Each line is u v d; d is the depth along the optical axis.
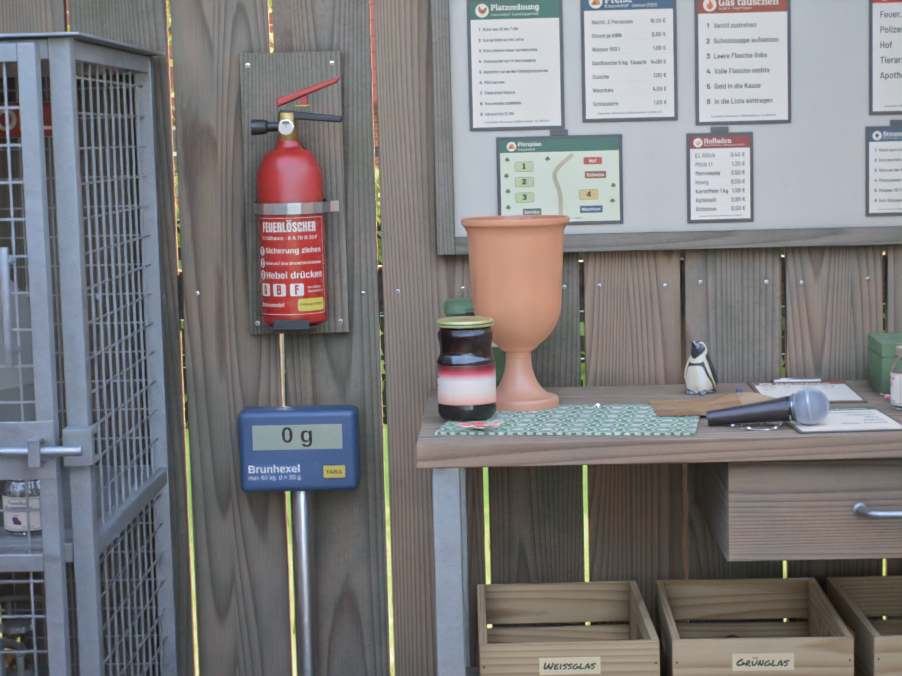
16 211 3.146
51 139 3.132
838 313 3.139
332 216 3.122
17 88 3.092
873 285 3.133
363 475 3.186
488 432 2.647
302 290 3.021
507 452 2.577
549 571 3.198
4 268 2.424
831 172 3.096
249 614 3.216
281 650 3.222
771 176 3.099
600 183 3.103
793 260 3.131
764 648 2.697
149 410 3.134
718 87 3.081
